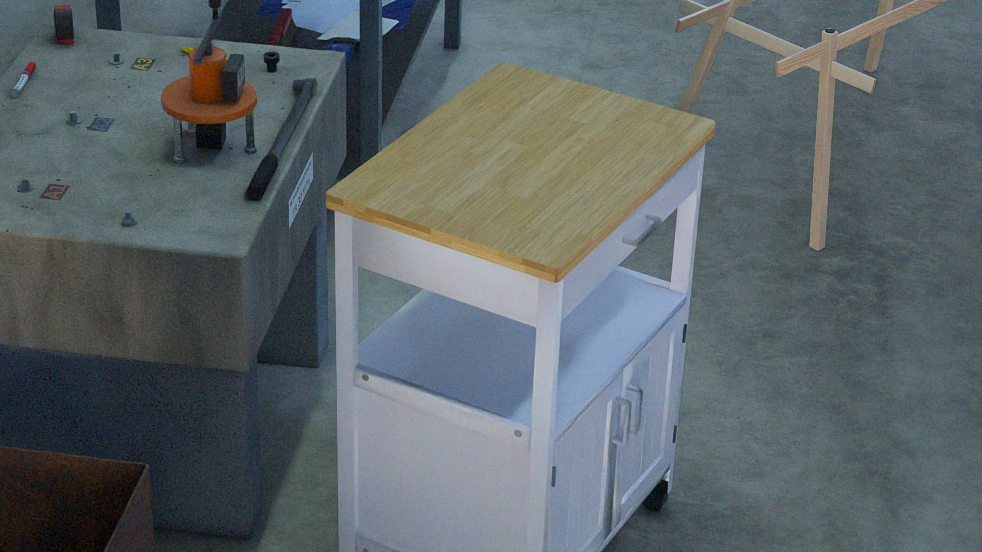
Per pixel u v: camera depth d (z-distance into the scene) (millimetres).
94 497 3502
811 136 5441
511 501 3489
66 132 3864
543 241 3224
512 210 3305
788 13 6117
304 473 4119
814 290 4776
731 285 4784
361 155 4711
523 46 5864
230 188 3700
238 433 3796
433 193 3345
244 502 3883
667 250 4912
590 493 3634
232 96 3719
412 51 5356
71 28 4172
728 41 5935
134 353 3646
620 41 5913
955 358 4549
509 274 3239
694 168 3594
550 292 3210
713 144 5385
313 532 3960
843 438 4277
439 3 6102
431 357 3560
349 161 4832
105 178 3717
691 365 4493
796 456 4218
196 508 3909
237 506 3891
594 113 3608
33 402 3833
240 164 3778
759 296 4746
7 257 3577
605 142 3515
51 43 4193
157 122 3910
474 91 3667
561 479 3462
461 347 3589
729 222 5036
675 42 5918
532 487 3428
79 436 3860
